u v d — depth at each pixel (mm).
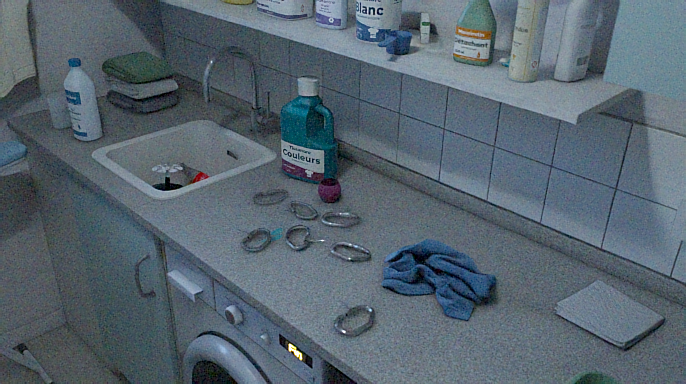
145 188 1698
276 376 1420
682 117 1195
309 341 1200
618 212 1343
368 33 1426
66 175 1928
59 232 2243
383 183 1765
